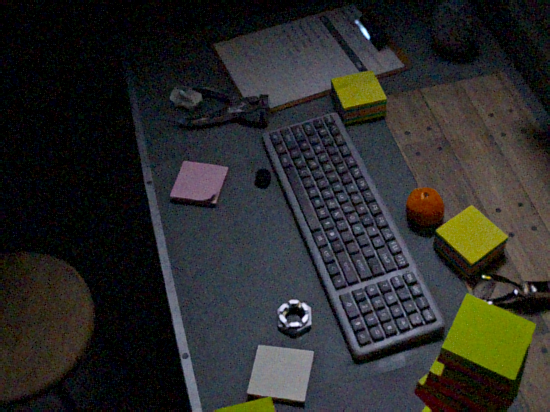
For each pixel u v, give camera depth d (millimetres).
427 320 1038
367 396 994
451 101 1337
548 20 1042
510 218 1170
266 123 1310
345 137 1266
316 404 990
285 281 1118
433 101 1338
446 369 789
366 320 1048
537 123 1296
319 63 1408
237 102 1322
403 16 1496
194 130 1319
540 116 1309
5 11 2667
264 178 1220
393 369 1022
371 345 1030
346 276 1094
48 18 2744
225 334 1067
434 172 1235
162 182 1247
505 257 1125
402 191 1215
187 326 1077
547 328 1046
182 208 1212
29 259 1470
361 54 1420
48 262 1464
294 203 1191
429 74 1385
